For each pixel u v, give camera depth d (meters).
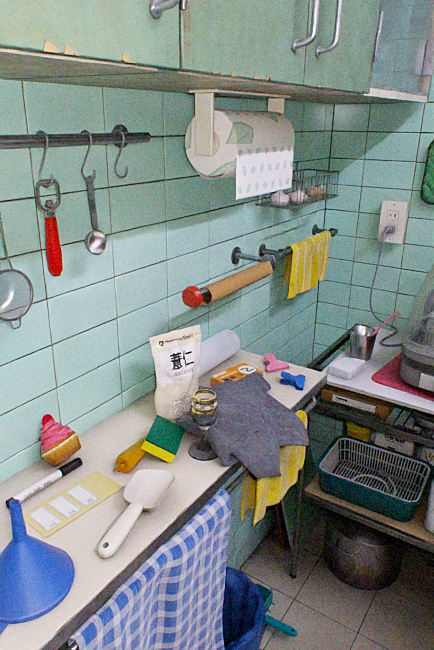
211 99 0.864
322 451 2.019
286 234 1.521
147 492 0.799
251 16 0.627
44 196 0.796
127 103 0.895
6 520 0.760
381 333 1.642
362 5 0.891
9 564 0.620
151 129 0.958
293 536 1.671
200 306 1.219
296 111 1.412
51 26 0.407
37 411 0.872
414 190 1.555
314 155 1.566
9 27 0.379
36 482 0.819
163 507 0.789
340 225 1.711
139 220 0.982
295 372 1.214
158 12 0.492
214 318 1.283
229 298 1.323
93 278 0.915
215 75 0.615
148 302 1.056
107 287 0.948
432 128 1.478
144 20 0.486
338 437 1.730
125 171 0.925
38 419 0.878
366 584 1.669
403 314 1.683
